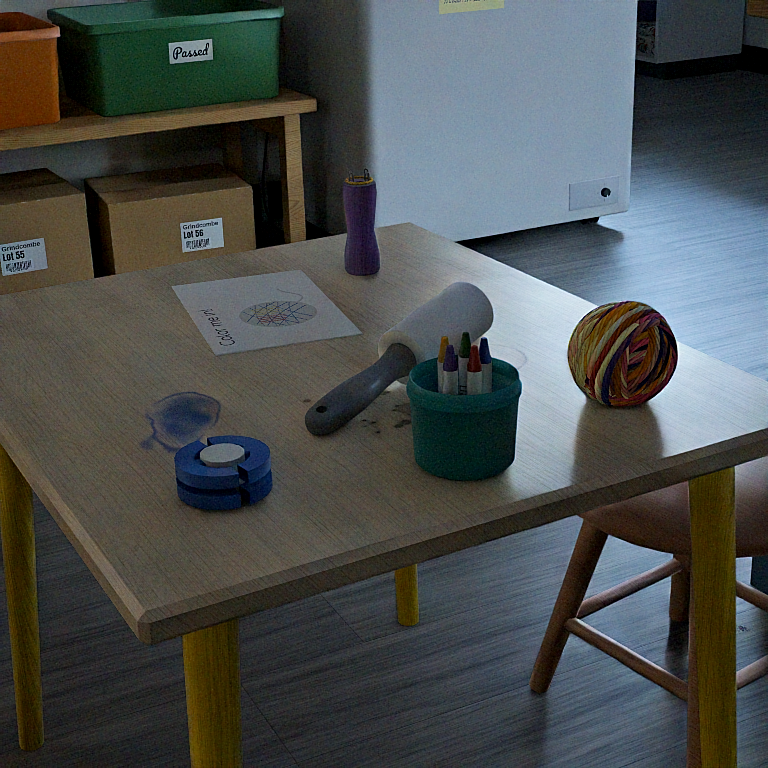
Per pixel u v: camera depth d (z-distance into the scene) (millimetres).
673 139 4386
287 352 1221
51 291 1407
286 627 1763
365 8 2937
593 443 1022
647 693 1605
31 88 2832
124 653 1718
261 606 854
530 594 1820
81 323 1311
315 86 3230
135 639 1747
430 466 973
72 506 952
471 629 1745
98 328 1296
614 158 3362
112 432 1068
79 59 2967
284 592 859
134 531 915
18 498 1406
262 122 3190
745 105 4869
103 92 2904
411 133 3081
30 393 1149
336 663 1683
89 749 1539
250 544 893
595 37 3220
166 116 2922
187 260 3149
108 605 1827
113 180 3243
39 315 1337
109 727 1576
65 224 2974
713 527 1113
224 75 3011
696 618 1160
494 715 1575
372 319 1296
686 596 1720
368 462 1003
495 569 1884
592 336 1058
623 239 3353
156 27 2892
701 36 5398
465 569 1886
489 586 1842
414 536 901
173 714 1595
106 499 960
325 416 1040
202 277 1436
